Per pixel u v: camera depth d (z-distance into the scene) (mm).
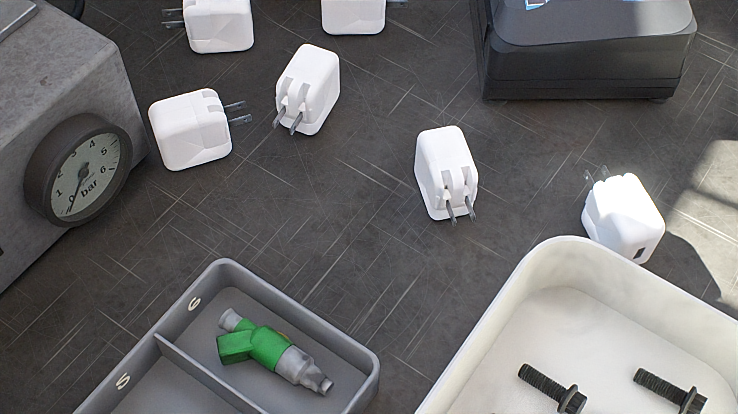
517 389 500
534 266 509
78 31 501
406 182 582
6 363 508
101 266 544
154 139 599
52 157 478
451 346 518
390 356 514
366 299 534
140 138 564
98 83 499
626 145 603
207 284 511
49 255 547
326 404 493
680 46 575
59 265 544
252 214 567
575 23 573
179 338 514
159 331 488
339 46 649
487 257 552
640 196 522
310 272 544
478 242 558
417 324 526
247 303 527
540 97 611
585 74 593
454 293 538
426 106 619
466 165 533
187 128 549
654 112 619
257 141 599
